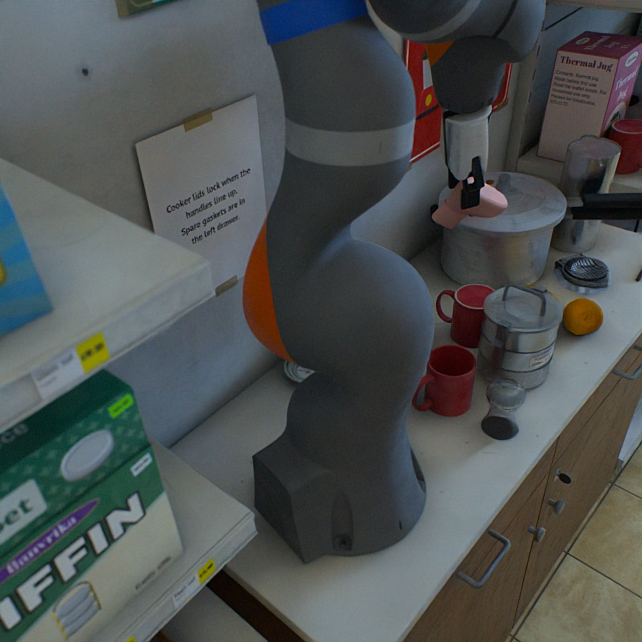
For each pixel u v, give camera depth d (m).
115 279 0.513
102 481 0.569
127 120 0.848
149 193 0.910
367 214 1.348
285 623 0.938
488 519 1.023
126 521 0.613
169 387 1.102
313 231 0.735
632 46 1.523
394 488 0.963
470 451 1.119
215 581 1.113
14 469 0.498
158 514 0.645
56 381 0.463
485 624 1.402
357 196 0.701
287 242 0.752
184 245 0.995
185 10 0.853
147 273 0.517
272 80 1.008
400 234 1.481
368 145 0.669
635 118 1.695
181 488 0.770
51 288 0.508
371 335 0.761
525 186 1.427
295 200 0.723
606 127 1.594
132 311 0.486
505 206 1.201
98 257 0.538
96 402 0.542
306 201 0.715
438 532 1.007
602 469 1.810
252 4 0.928
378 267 0.775
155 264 0.526
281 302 0.784
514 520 1.238
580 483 1.633
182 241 0.989
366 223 1.358
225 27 0.908
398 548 0.990
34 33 0.728
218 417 1.208
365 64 0.649
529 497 1.263
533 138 1.756
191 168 0.948
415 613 0.917
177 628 0.962
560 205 1.381
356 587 0.948
